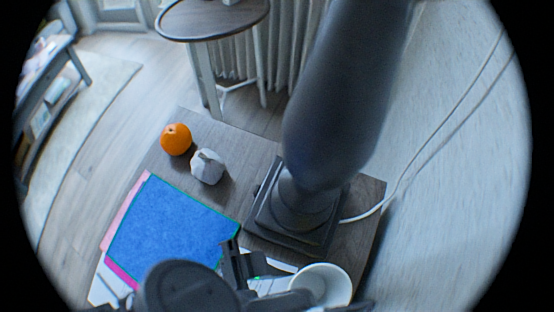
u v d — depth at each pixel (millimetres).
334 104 117
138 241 330
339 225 363
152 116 1157
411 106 476
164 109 1179
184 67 1338
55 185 912
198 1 673
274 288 313
